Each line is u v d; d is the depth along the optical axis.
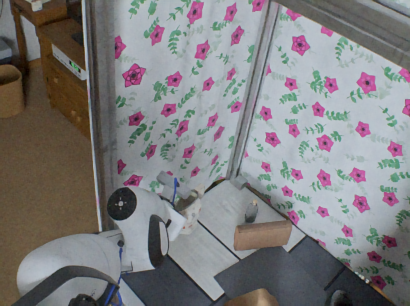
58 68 2.512
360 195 1.222
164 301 1.204
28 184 2.349
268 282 1.292
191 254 1.337
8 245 2.037
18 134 2.643
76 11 2.399
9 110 2.719
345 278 1.337
